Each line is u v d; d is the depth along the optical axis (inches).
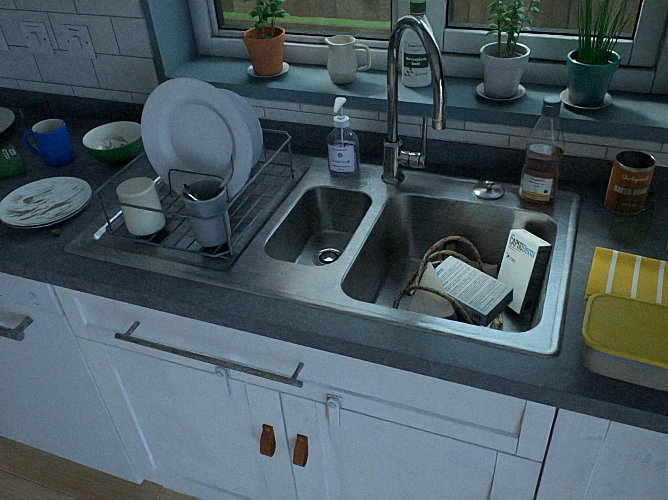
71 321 53.05
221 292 45.01
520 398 37.81
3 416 71.14
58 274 48.01
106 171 60.14
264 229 50.75
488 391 39.62
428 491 49.50
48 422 67.56
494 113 53.34
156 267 47.53
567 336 39.63
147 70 63.62
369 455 49.47
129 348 52.27
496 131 53.92
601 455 39.88
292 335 42.12
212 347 48.40
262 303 43.82
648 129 49.53
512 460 42.85
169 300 44.81
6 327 54.30
